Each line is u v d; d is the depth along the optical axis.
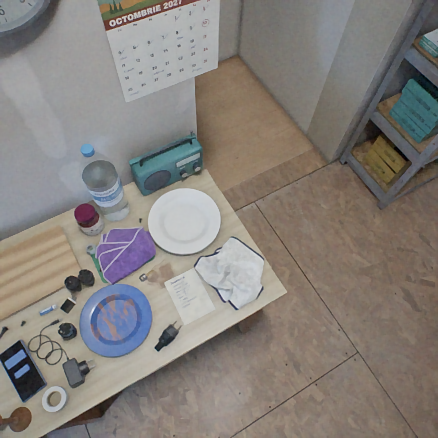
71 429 1.576
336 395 1.661
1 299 1.076
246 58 2.573
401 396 1.665
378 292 1.885
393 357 1.741
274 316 1.817
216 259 1.135
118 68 0.916
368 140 2.216
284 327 1.794
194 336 1.057
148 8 0.828
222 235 1.204
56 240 1.166
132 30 0.851
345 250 1.987
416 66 1.504
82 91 0.918
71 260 1.137
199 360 1.716
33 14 0.678
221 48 2.534
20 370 0.992
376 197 2.143
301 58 2.032
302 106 2.227
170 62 0.985
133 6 0.806
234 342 1.757
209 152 2.262
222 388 1.664
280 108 2.439
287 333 1.782
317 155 2.270
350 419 1.618
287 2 1.928
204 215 1.220
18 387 0.974
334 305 1.849
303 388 1.677
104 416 1.601
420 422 1.618
